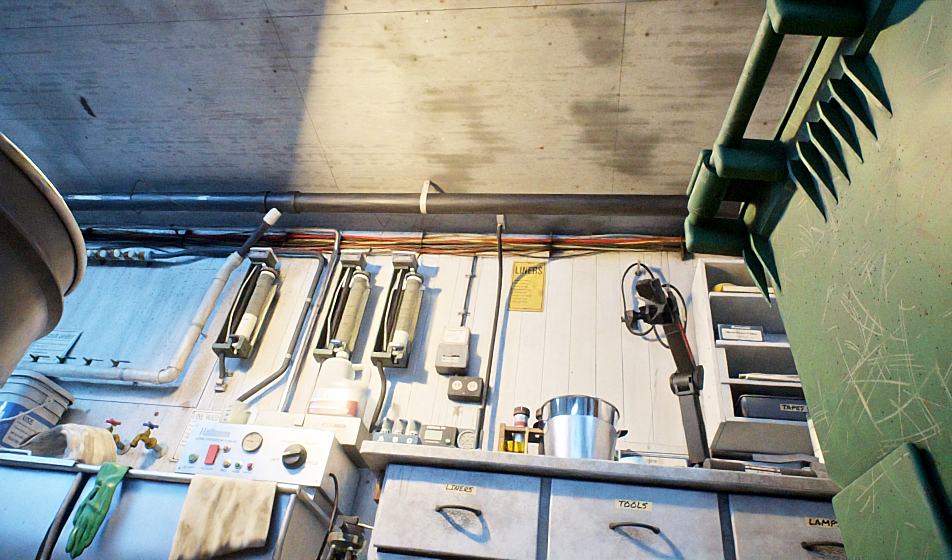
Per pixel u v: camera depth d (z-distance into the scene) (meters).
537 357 2.476
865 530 0.593
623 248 2.754
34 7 2.290
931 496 0.513
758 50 0.718
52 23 2.335
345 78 2.352
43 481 1.801
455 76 2.280
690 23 2.006
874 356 0.605
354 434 2.064
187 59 2.380
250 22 2.220
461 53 2.203
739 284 2.467
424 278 2.802
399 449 1.612
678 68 2.135
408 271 2.708
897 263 0.577
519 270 2.762
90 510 1.671
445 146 2.547
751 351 2.156
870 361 0.611
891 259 0.587
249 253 2.822
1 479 1.821
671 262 2.697
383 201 2.669
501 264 2.660
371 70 2.308
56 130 2.777
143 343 2.753
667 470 1.498
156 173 2.909
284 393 2.451
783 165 0.800
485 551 1.458
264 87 2.436
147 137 2.733
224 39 2.289
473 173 2.643
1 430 2.252
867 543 0.589
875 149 0.624
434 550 1.473
